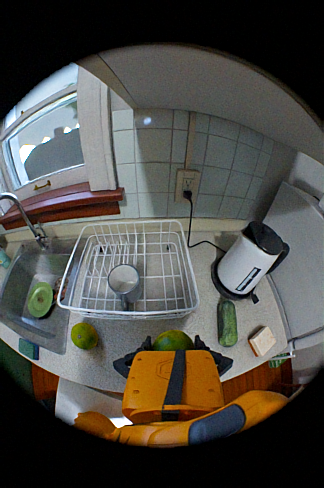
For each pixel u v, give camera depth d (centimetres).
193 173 36.6
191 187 40.3
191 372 9.4
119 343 29.0
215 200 49.0
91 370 21.9
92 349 26.4
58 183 45.6
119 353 27.0
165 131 29.7
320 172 29.7
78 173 44.8
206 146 33.4
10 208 40.4
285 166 34.7
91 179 37.4
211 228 58.9
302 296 26.0
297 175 36.3
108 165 34.3
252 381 60.1
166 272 45.2
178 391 6.3
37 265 51.8
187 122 27.5
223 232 60.0
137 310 36.0
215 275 42.7
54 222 48.9
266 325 30.6
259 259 26.4
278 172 37.6
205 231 59.8
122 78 5.6
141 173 39.5
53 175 42.1
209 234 58.6
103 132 26.2
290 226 33.7
